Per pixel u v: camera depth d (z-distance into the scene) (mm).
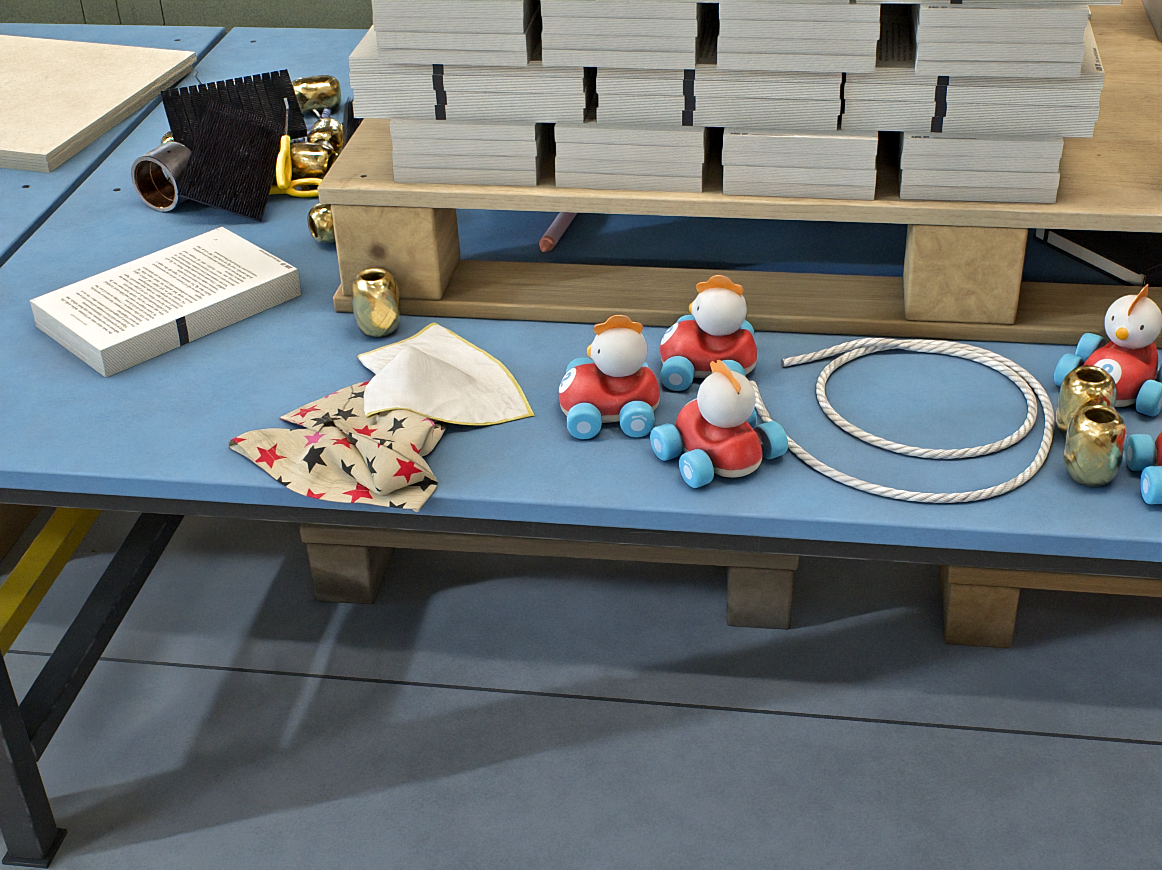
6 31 2285
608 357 1326
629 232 1670
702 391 1265
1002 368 1403
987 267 1414
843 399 1383
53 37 2256
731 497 1267
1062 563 1263
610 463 1313
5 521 2124
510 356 1465
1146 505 1238
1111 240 1571
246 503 1320
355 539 1962
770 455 1298
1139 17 1773
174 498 1329
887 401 1377
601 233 1671
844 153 1384
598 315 1503
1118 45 1703
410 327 1517
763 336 1479
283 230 1704
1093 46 1380
